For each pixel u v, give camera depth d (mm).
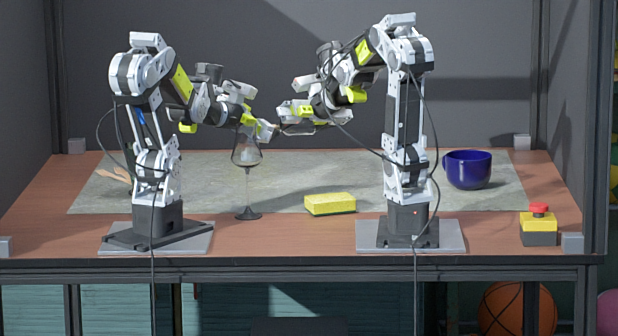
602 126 2996
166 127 3119
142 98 3028
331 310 4314
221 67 3333
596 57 2964
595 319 3103
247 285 4299
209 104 3280
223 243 3170
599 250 3057
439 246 3096
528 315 4027
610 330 4462
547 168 3744
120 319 4328
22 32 3619
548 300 4483
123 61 3021
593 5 2940
